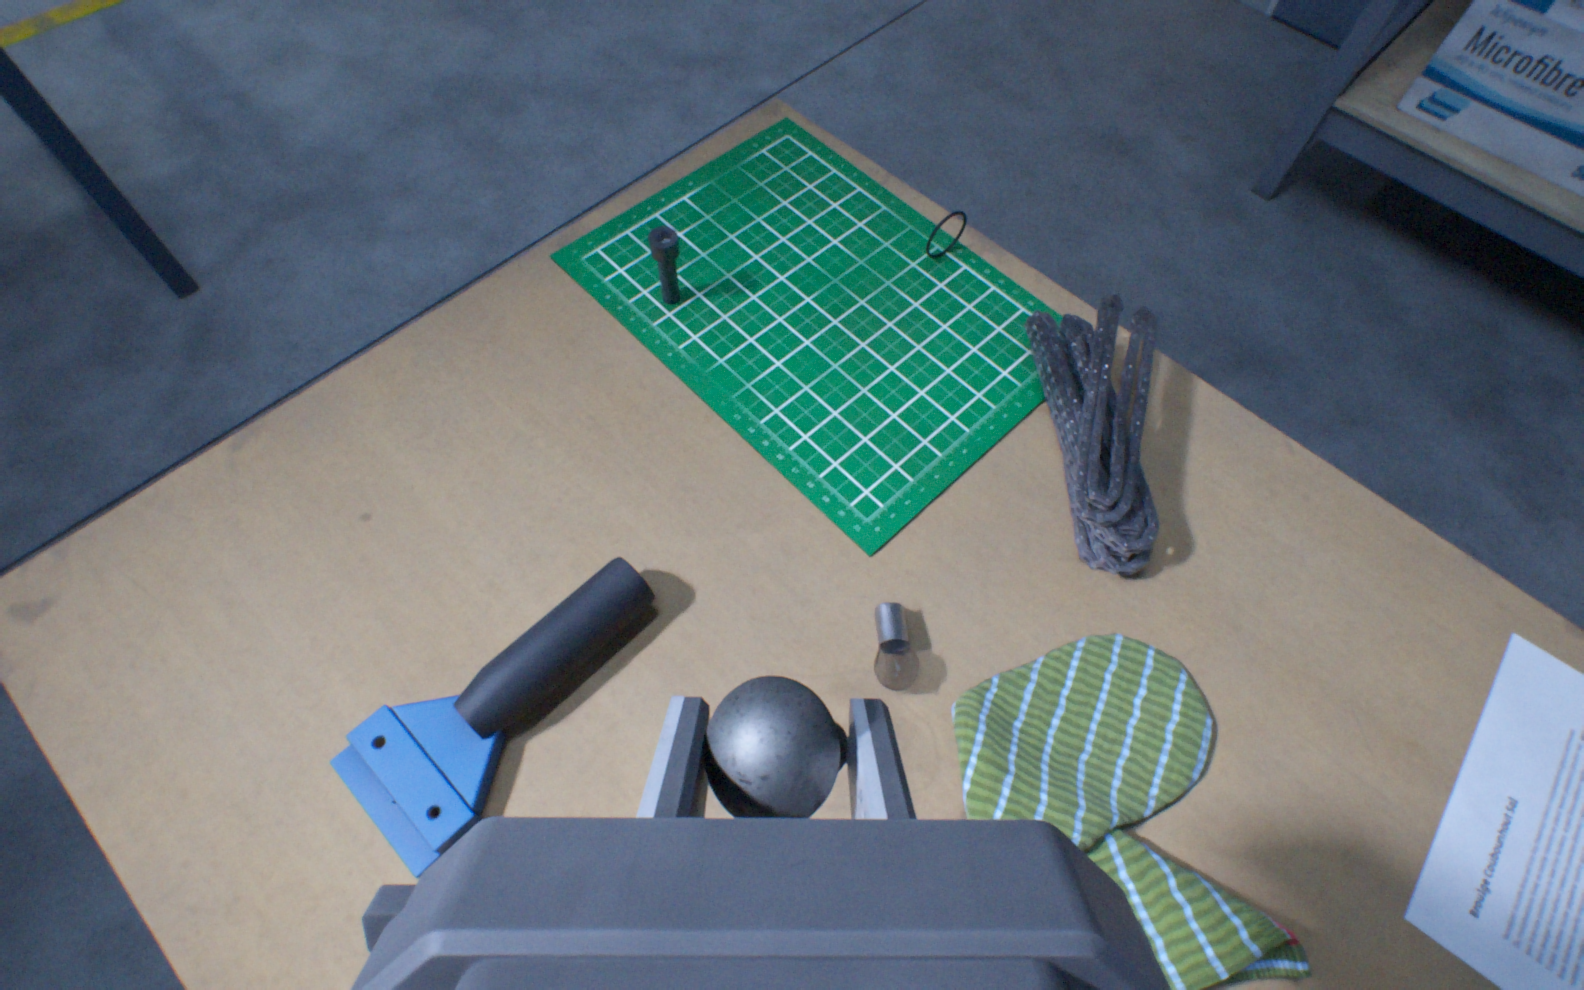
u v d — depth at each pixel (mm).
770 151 619
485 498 467
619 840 126
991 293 557
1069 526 474
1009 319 547
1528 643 448
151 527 449
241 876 368
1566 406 1558
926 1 2133
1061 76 2000
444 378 507
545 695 399
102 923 1043
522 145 1798
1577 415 1549
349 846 376
